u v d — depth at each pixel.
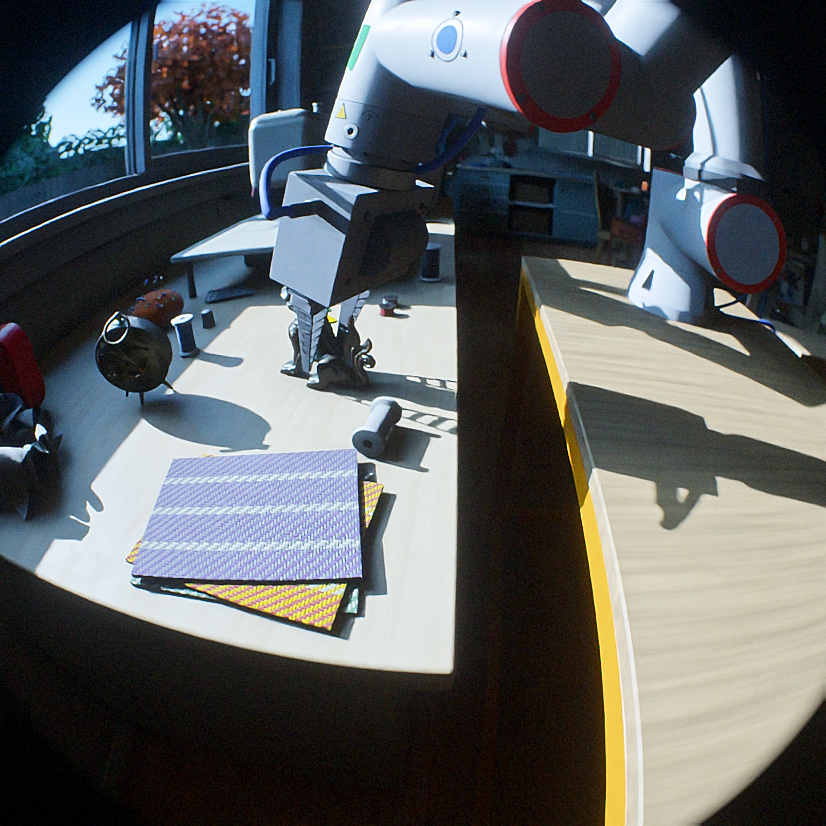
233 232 0.691
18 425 0.307
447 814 0.591
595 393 0.371
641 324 0.516
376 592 0.228
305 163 0.618
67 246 0.516
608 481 0.280
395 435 0.343
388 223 0.286
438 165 0.274
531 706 0.796
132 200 0.628
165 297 0.521
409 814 0.592
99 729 0.529
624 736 0.154
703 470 0.285
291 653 0.195
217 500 0.268
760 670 0.149
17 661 0.380
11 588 0.287
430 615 0.217
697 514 0.249
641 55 0.157
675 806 0.102
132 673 0.336
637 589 0.208
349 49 1.458
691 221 0.389
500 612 0.869
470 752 0.713
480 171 4.401
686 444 0.311
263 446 0.330
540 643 0.932
